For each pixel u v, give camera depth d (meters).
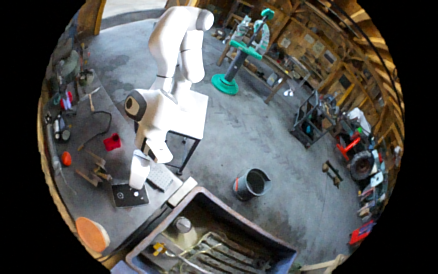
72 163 0.371
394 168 2.454
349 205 2.367
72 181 0.328
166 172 0.595
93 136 0.498
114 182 0.457
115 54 2.106
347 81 4.659
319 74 5.003
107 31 2.482
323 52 4.773
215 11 5.046
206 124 2.050
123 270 0.171
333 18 3.517
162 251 0.392
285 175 2.087
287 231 1.486
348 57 4.021
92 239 0.189
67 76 0.550
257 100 2.988
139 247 0.339
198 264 0.479
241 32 2.081
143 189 0.489
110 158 0.503
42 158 0.180
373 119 4.315
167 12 0.365
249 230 0.609
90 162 0.437
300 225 1.604
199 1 4.293
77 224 0.180
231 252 0.583
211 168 1.686
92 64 1.720
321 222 1.751
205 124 2.043
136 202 0.443
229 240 0.631
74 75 0.644
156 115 0.376
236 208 1.491
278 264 0.537
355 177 3.107
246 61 3.013
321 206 1.983
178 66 0.788
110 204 0.392
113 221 0.355
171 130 0.912
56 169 0.259
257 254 0.608
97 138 0.514
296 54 5.562
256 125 2.489
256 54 2.184
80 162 0.404
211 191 1.512
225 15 6.127
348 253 1.192
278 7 4.654
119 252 0.433
